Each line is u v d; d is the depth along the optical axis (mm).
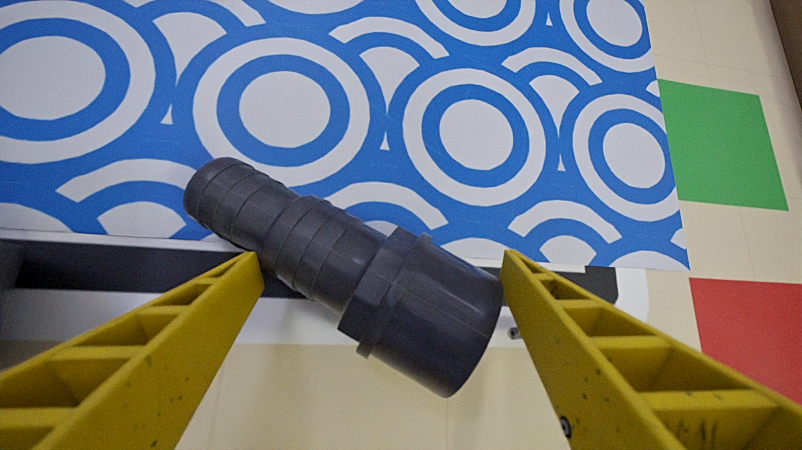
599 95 198
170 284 132
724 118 214
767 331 180
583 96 195
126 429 58
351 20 177
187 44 156
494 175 171
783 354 178
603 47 208
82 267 127
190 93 151
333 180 154
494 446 139
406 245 109
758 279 188
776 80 232
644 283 173
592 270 169
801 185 211
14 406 59
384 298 94
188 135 146
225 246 139
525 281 96
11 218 126
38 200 129
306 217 109
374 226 152
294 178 151
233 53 160
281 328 135
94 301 126
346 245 107
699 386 64
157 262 133
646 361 69
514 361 150
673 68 217
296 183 150
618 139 192
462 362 94
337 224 111
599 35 210
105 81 145
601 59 205
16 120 135
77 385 66
